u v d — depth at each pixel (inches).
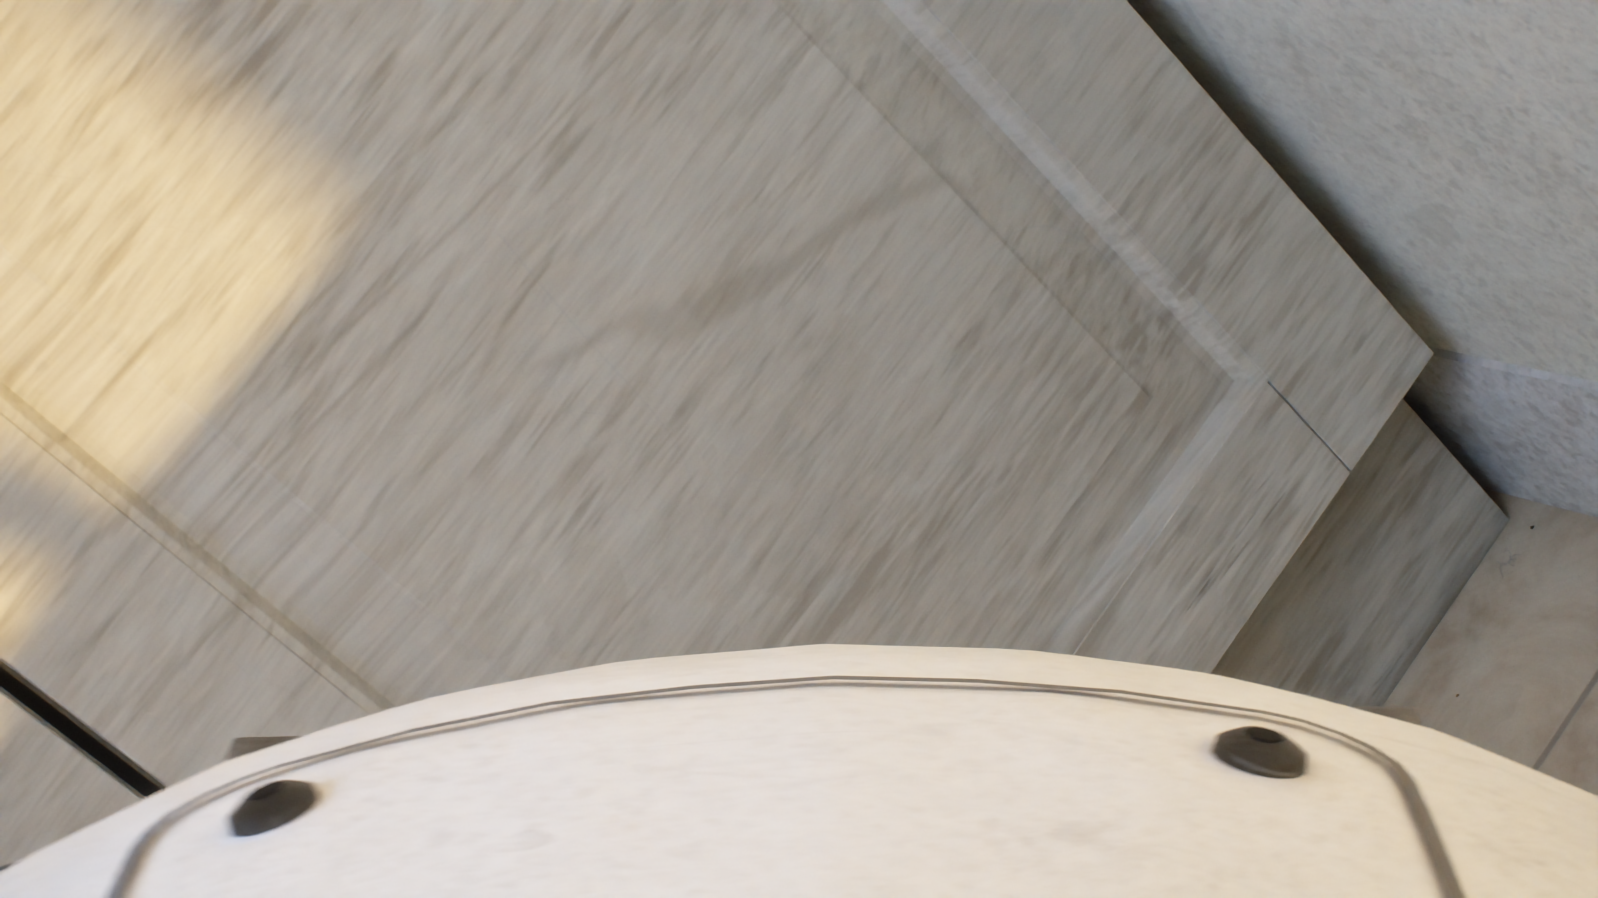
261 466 51.15
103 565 50.07
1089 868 3.22
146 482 50.53
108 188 49.21
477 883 3.26
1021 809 3.35
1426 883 3.32
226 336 50.52
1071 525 59.20
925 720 3.56
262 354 50.86
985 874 3.20
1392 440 65.91
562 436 53.70
